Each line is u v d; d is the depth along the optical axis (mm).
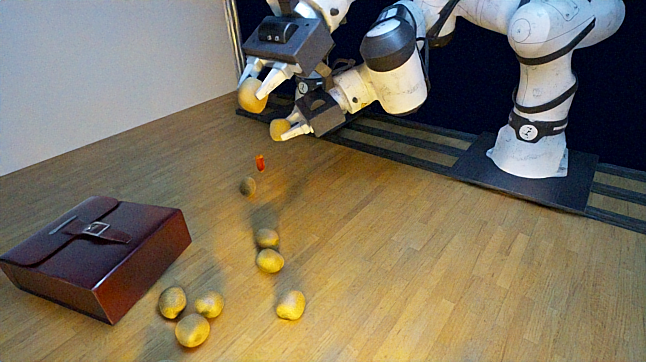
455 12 903
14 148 1055
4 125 1021
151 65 1300
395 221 774
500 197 827
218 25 1467
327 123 723
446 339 533
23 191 968
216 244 742
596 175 884
